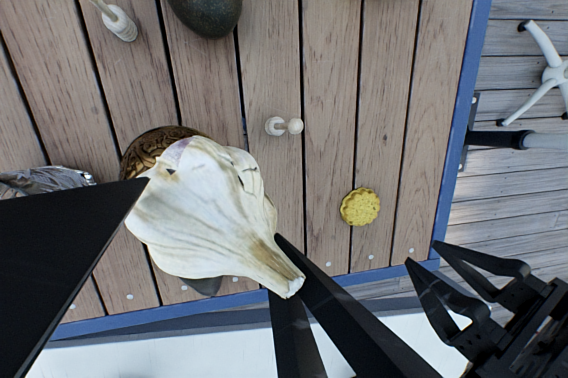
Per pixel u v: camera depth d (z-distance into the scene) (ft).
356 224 1.047
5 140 0.754
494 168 4.122
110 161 0.827
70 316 0.985
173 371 1.252
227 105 0.837
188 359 1.245
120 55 0.738
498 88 3.654
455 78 0.956
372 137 0.972
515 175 4.256
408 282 4.626
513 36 3.432
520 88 3.761
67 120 0.767
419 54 0.900
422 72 0.924
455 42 0.910
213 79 0.804
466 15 0.885
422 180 1.082
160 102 0.797
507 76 3.616
